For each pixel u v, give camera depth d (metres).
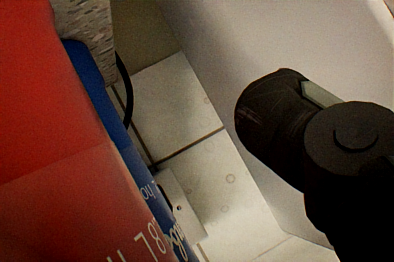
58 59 0.143
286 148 0.090
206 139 0.568
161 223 0.286
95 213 0.116
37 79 0.128
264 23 0.240
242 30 0.274
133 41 0.603
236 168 0.561
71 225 0.110
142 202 0.141
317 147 0.083
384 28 0.149
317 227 0.088
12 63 0.124
